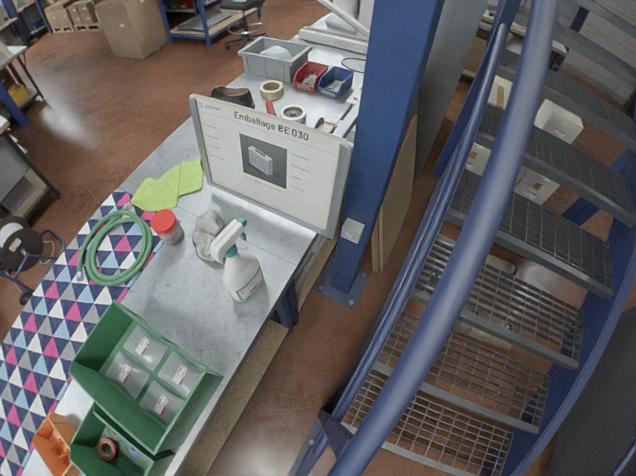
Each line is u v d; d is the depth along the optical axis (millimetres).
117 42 3053
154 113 2541
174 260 833
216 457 1167
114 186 2089
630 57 2681
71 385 634
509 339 1034
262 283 805
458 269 312
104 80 2966
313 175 695
